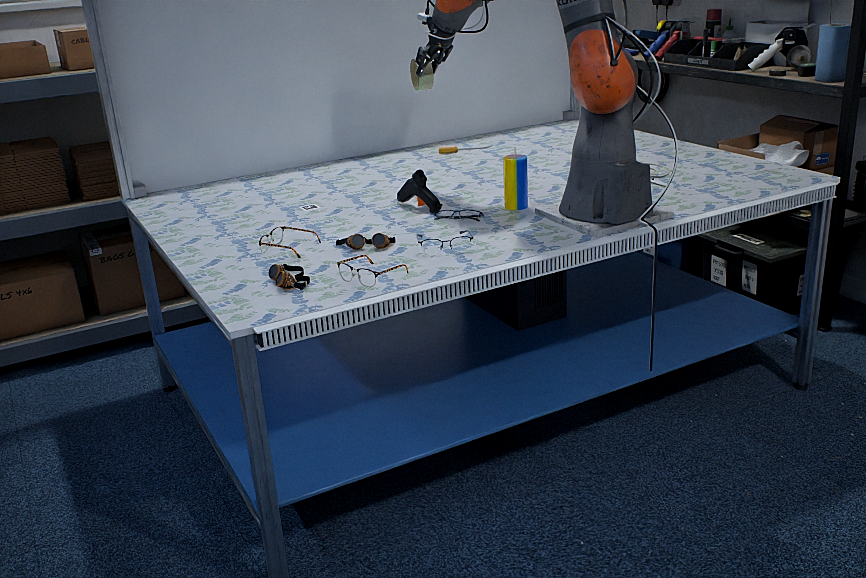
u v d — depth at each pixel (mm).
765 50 3324
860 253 3478
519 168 2462
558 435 2720
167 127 2905
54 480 2654
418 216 2510
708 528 2262
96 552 2320
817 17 3410
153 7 2771
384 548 2264
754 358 3117
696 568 2125
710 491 2408
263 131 3066
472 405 2463
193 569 2232
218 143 3003
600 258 2221
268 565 2103
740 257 3386
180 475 2638
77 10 3506
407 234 2363
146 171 2917
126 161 2838
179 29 2828
